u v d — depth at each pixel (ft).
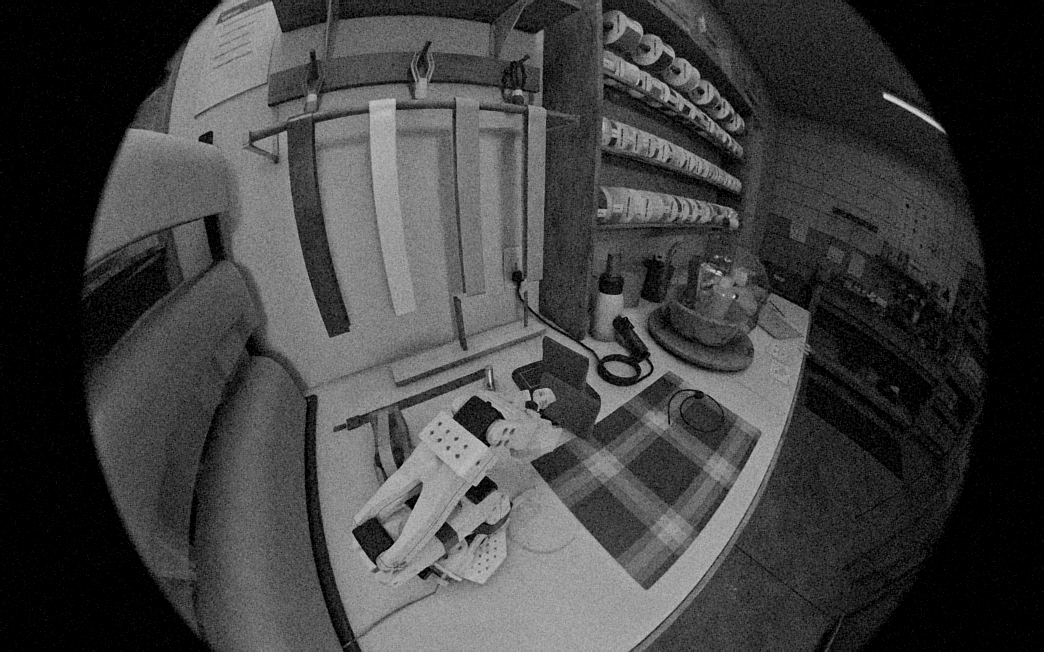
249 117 0.606
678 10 1.103
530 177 1.415
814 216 5.662
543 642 0.543
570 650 0.508
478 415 0.630
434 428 0.604
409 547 0.440
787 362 1.956
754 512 2.930
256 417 0.777
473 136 1.123
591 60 1.164
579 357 1.530
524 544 0.923
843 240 4.904
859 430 3.468
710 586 2.108
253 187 0.867
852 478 2.545
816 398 4.867
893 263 3.050
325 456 1.171
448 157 1.560
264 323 1.251
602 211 1.871
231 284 0.746
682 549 0.830
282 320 1.338
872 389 3.851
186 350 0.370
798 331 2.495
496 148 1.709
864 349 4.872
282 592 0.307
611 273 2.024
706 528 0.894
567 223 1.957
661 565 0.785
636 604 0.653
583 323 2.196
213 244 0.709
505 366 1.977
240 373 0.898
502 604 0.685
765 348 2.175
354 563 0.717
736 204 3.641
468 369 1.936
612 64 1.286
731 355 1.927
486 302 2.308
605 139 1.650
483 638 0.547
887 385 3.688
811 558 1.722
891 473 1.879
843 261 5.135
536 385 1.791
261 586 0.250
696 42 1.360
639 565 0.804
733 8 1.460
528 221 1.551
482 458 0.558
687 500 1.042
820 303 5.232
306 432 1.242
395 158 0.976
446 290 2.039
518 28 1.182
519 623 0.615
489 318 2.402
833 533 1.847
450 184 1.668
